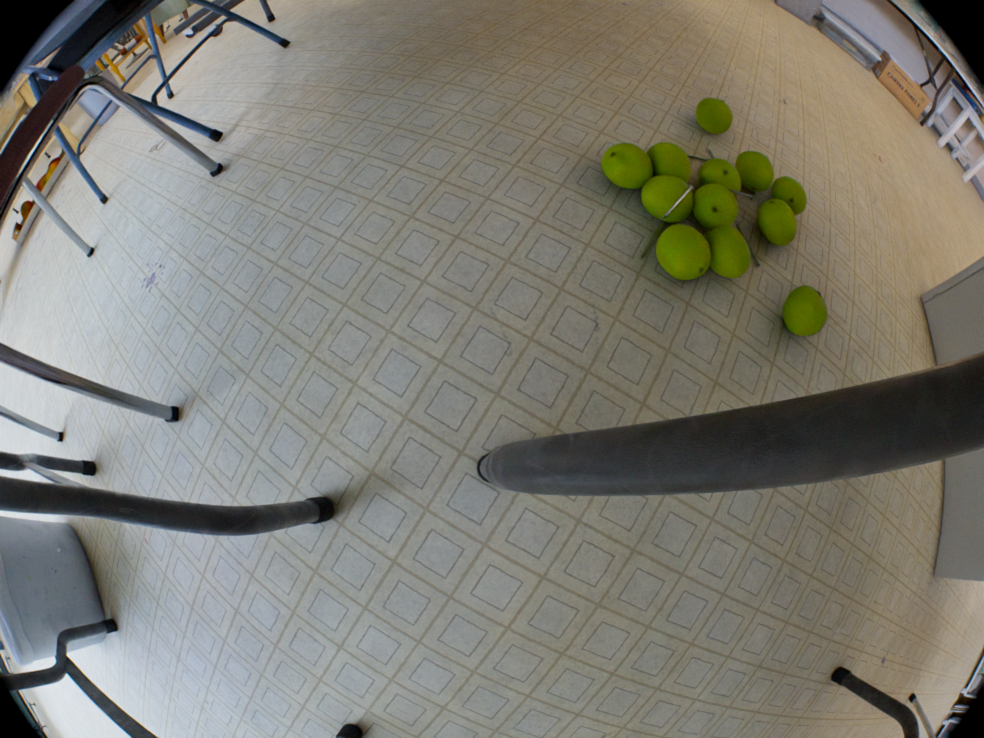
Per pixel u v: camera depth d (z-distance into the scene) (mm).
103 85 185
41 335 516
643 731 333
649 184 430
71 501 148
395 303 459
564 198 482
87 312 504
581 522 400
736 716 322
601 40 581
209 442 433
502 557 396
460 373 438
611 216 474
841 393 74
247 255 489
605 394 427
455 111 529
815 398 80
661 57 569
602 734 337
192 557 399
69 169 745
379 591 391
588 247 465
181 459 429
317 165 518
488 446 421
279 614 384
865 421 64
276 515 293
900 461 56
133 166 603
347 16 667
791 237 417
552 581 388
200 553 401
